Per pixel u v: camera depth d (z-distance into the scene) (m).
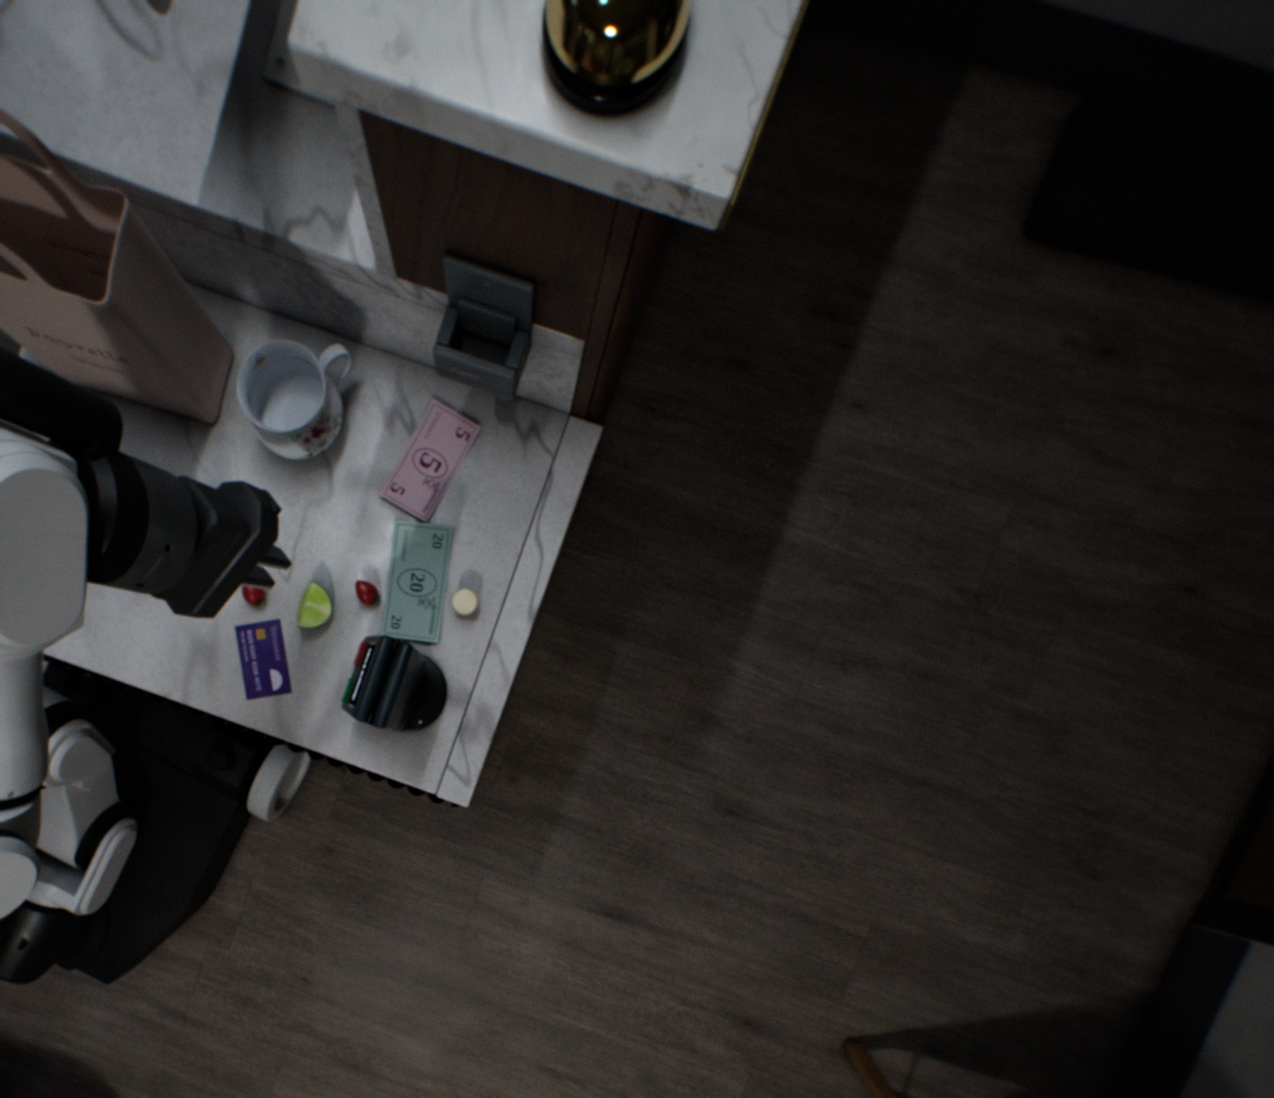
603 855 1.554
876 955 1.536
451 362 0.637
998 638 1.478
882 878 1.524
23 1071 1.663
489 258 0.560
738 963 1.553
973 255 1.434
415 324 0.696
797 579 1.493
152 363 0.658
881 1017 1.544
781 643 1.503
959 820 1.507
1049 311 1.433
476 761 0.795
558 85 0.420
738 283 1.460
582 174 0.445
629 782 1.541
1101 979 1.513
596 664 1.528
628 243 0.493
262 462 0.786
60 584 0.401
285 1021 1.620
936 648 1.486
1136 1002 1.512
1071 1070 1.529
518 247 0.536
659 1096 1.583
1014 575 1.468
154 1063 1.644
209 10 0.625
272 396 0.763
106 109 0.635
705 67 0.420
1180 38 1.284
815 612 1.495
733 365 1.471
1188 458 1.437
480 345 0.657
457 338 0.653
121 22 0.630
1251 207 1.399
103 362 0.696
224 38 0.626
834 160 1.436
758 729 1.518
